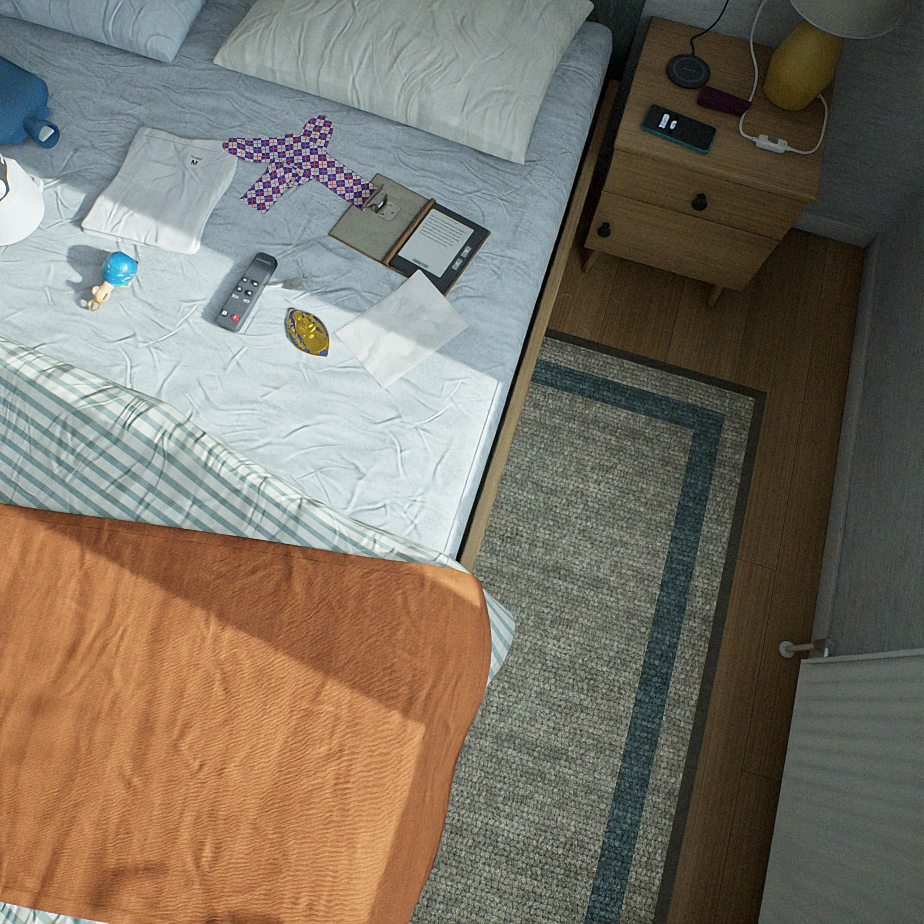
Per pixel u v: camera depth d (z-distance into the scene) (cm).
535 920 145.9
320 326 126.1
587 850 150.5
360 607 102.4
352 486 117.2
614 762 156.3
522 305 130.0
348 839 93.1
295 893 90.9
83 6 136.8
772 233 155.5
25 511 106.4
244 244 131.3
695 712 160.1
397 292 128.8
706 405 184.4
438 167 138.1
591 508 174.7
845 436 180.1
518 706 159.5
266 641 101.5
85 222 129.7
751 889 149.3
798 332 192.8
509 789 153.9
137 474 109.4
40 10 139.4
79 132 138.4
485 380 124.2
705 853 151.3
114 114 140.0
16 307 125.7
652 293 195.2
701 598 168.4
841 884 113.8
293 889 91.1
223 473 106.7
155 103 141.1
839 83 159.9
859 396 180.0
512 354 127.5
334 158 137.9
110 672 99.5
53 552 104.7
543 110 143.5
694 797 154.8
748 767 157.1
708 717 160.3
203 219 130.8
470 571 129.4
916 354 159.6
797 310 195.0
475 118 131.0
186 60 144.9
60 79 142.7
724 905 148.2
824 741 132.3
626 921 146.3
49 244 130.1
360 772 96.2
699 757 157.5
